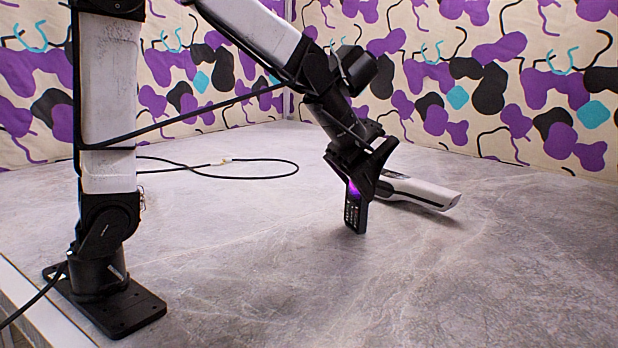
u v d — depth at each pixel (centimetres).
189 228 71.0
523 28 109.6
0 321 94.6
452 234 73.6
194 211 77.8
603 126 104.0
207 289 54.5
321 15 146.6
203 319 48.8
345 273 59.7
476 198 91.3
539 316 52.4
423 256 65.5
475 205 87.3
